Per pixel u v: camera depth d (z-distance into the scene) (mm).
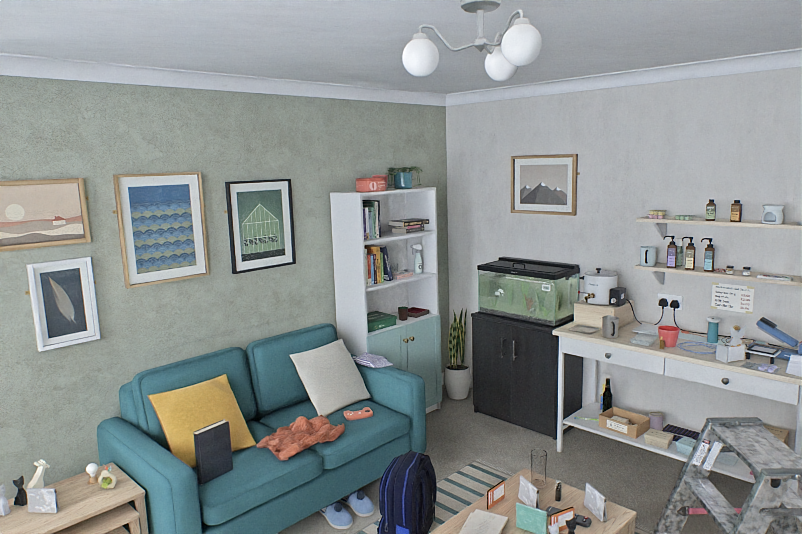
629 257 3692
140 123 2932
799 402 2716
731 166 3219
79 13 1858
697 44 2694
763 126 3088
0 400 2619
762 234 3161
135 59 2665
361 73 3278
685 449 3227
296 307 3719
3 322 2599
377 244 4126
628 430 3451
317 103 3681
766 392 2794
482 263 4505
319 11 1918
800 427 2727
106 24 2009
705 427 2324
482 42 1842
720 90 3204
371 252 3868
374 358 3552
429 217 4146
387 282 3902
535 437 3871
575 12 2029
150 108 2959
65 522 2229
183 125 3088
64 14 1865
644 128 3516
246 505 2543
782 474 1916
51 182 2651
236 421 2877
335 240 3826
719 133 3238
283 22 2052
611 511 2283
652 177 3523
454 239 4666
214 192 3248
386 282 3903
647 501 3121
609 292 3534
